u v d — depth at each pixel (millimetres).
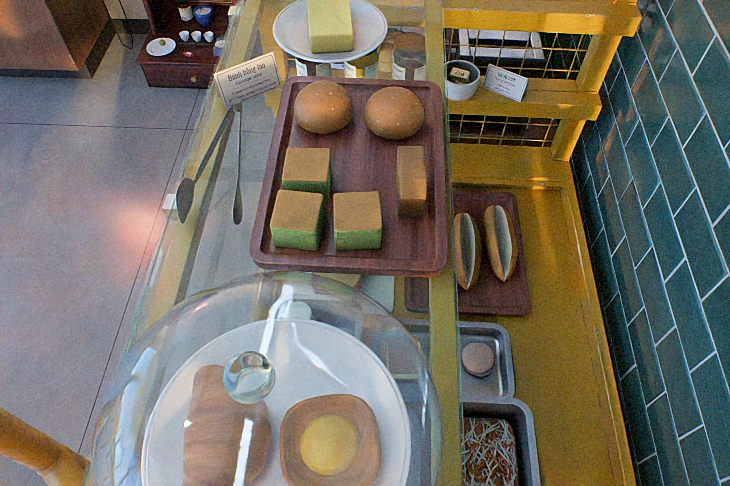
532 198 1278
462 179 1268
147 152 2520
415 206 598
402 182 583
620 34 973
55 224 2282
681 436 821
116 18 2962
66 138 2567
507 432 916
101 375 1913
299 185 609
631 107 1042
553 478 929
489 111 1133
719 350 737
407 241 605
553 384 1023
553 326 1092
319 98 669
